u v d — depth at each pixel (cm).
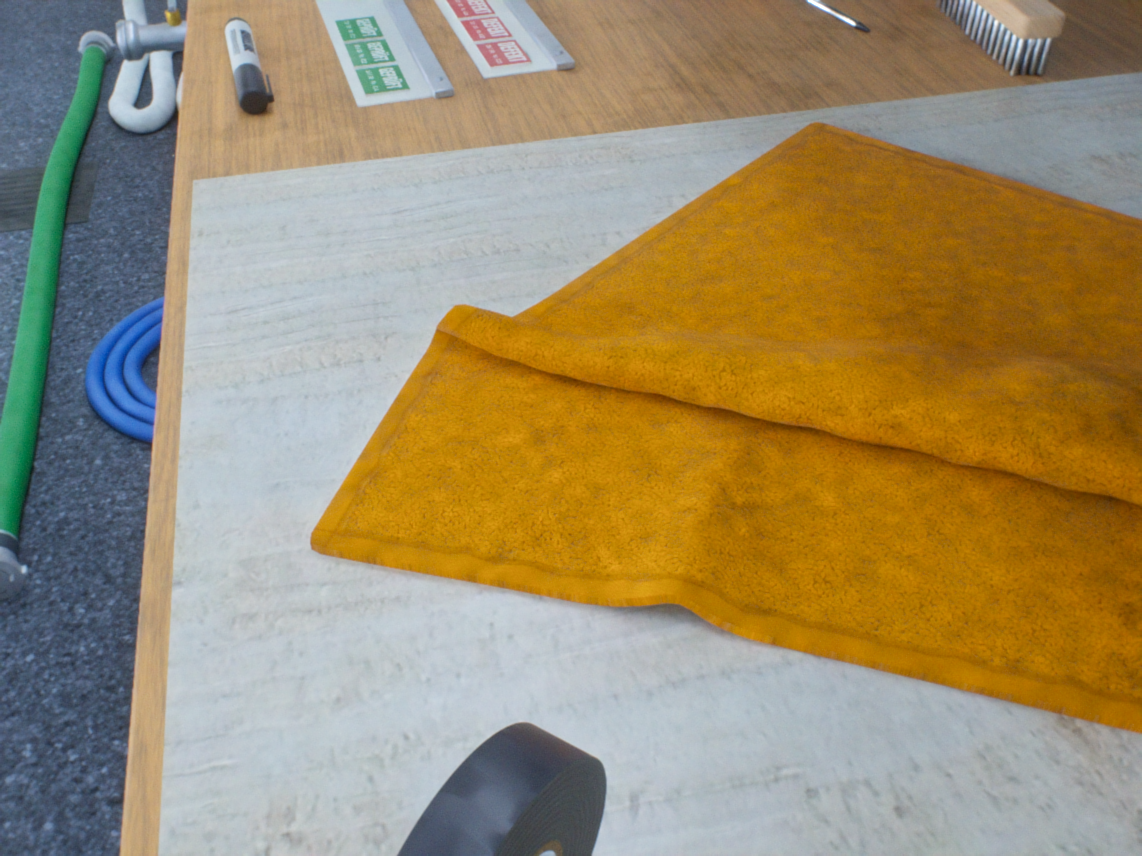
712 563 39.4
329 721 35.7
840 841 32.3
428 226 60.1
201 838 32.6
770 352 46.9
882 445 44.6
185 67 78.1
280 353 51.3
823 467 44.2
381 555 40.8
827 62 77.4
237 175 65.0
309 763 34.5
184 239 59.7
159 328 203.0
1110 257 56.1
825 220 59.3
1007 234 57.9
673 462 44.3
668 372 46.4
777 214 59.8
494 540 41.3
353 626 38.7
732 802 33.3
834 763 34.3
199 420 47.6
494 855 23.6
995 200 60.7
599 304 53.3
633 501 42.8
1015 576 39.6
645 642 38.0
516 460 44.7
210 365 50.6
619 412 47.0
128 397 187.5
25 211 243.1
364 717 35.8
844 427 44.4
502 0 87.4
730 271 55.5
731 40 80.8
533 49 79.6
